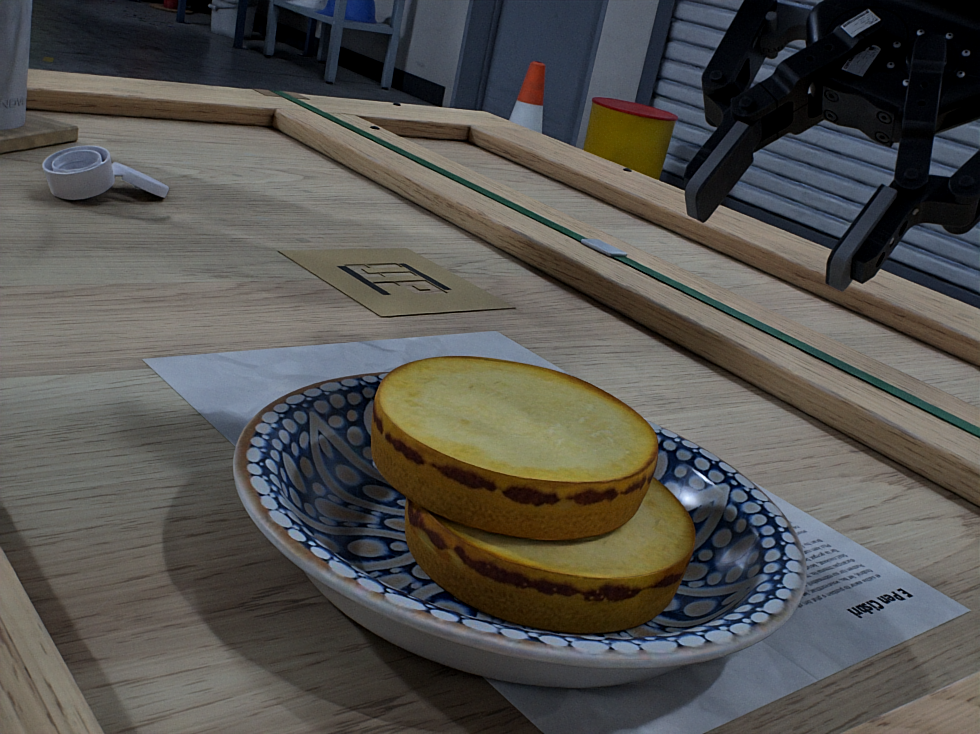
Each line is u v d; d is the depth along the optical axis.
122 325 0.540
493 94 5.374
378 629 0.337
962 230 0.424
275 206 0.803
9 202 0.686
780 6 0.477
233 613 0.344
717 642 0.325
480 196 0.879
